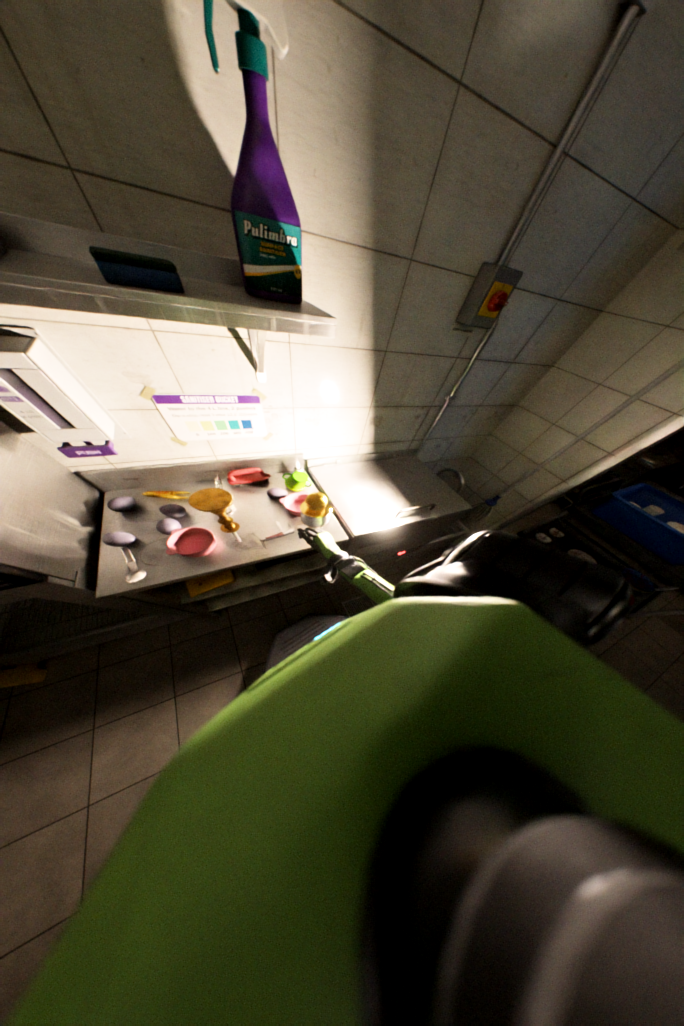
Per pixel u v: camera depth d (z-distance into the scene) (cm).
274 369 63.7
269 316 38.4
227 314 36.4
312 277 49.9
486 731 6.8
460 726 6.8
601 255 65.9
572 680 8.2
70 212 34.7
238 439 79.8
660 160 51.9
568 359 95.3
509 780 5.6
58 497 60.8
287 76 31.4
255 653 124.0
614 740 7.2
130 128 31.0
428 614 10.6
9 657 82.3
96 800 86.0
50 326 43.8
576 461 104.6
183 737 99.9
